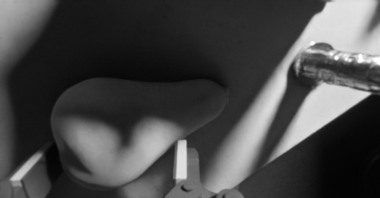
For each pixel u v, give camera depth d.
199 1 0.172
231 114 0.207
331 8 0.198
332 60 0.180
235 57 0.191
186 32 0.176
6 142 0.171
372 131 1.325
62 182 0.190
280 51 0.199
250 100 0.207
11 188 0.113
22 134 0.172
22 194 0.121
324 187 1.375
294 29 0.196
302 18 0.194
